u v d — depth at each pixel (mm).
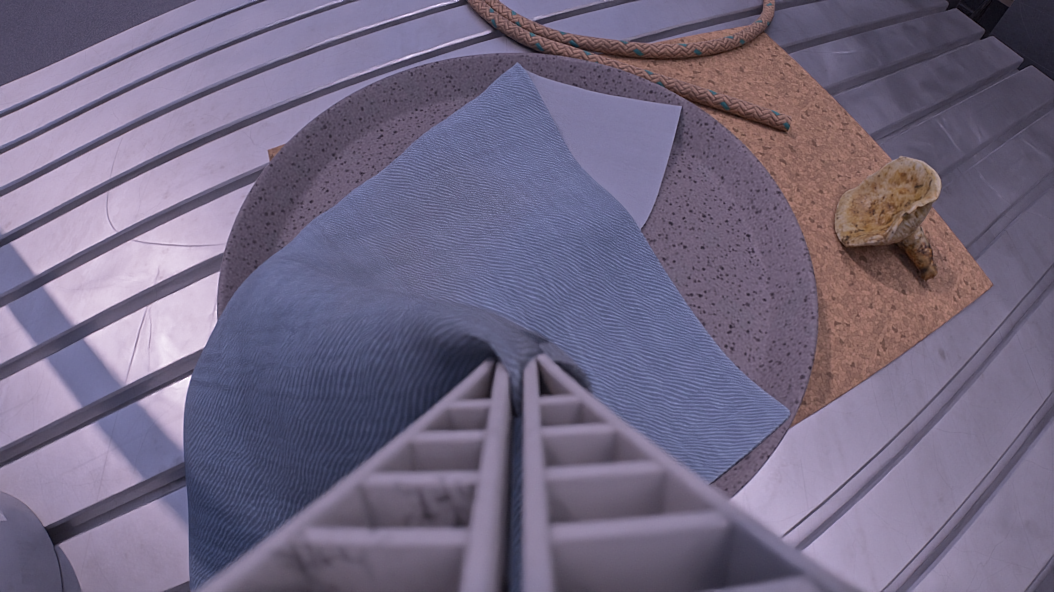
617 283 253
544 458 72
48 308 254
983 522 212
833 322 264
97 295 260
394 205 260
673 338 246
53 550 191
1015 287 285
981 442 234
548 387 99
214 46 372
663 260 269
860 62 391
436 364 114
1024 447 238
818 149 328
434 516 60
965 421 240
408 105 314
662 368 238
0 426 218
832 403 245
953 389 262
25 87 355
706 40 381
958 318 272
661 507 60
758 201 280
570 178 282
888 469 229
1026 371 255
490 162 278
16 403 225
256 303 170
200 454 180
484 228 253
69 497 205
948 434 236
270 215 266
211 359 184
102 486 209
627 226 268
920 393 248
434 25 381
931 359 258
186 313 257
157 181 301
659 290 257
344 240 240
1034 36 448
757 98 349
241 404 169
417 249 247
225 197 296
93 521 211
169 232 282
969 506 228
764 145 326
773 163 319
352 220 250
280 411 150
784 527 216
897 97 372
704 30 393
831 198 307
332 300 144
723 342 247
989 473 237
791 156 323
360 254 236
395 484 59
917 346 262
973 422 239
